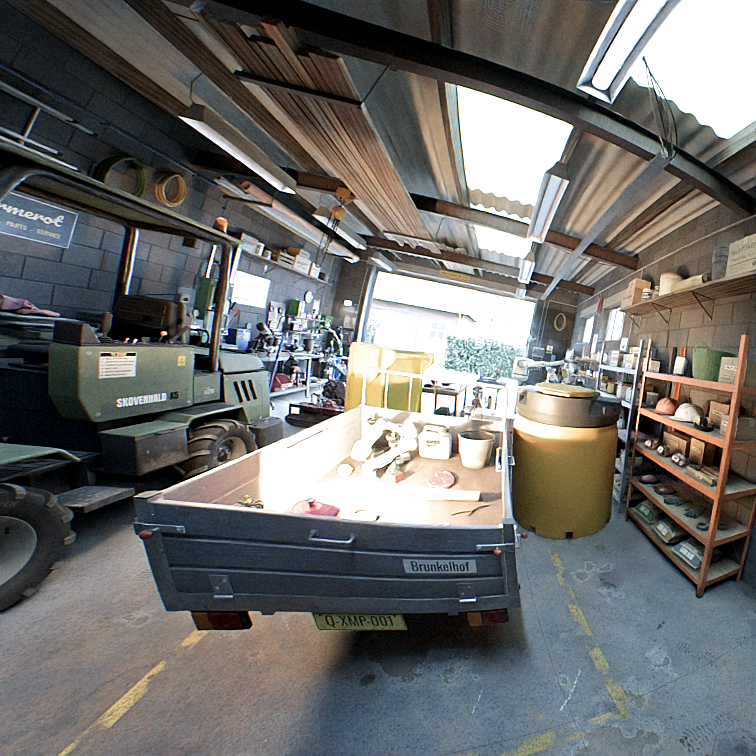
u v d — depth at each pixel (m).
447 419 1.791
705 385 1.852
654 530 2.208
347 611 0.374
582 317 6.672
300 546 0.318
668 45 1.008
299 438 0.641
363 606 0.415
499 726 0.474
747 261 1.872
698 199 2.723
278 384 1.728
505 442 1.618
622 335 4.242
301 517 0.335
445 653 0.670
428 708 0.409
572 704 0.681
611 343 4.572
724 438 1.715
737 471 2.071
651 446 2.425
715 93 1.383
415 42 0.581
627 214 3.121
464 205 2.551
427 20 0.557
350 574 0.413
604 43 0.731
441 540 0.633
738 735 0.643
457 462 1.701
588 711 0.669
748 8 0.740
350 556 0.423
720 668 1.025
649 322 3.556
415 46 0.595
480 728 0.435
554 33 0.874
